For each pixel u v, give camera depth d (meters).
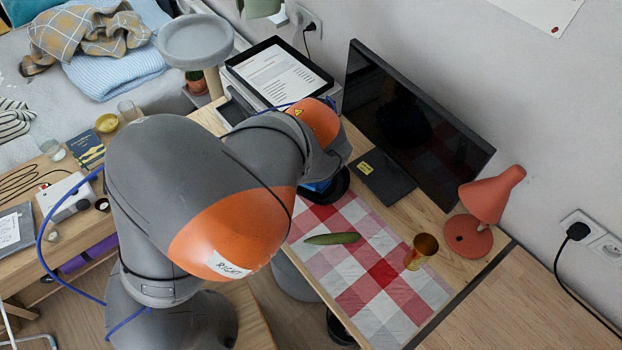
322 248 1.080
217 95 1.724
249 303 1.060
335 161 0.671
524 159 0.916
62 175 1.613
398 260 1.056
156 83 1.908
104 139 1.723
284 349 1.605
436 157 0.936
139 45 1.903
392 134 1.049
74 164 1.645
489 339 0.936
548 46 0.722
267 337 1.008
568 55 0.701
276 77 1.257
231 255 0.353
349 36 1.211
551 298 0.989
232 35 1.456
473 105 0.955
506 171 0.753
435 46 0.950
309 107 0.679
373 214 1.139
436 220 1.125
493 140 0.964
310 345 1.612
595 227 0.844
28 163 1.653
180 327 0.670
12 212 1.487
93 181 1.593
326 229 1.113
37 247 0.507
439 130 0.875
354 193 1.181
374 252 1.071
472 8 0.809
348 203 1.161
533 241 1.041
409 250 0.975
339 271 1.041
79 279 1.789
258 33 1.741
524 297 0.992
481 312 0.973
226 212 0.347
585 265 0.936
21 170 1.632
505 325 0.954
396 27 1.023
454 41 0.895
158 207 0.344
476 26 0.826
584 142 0.768
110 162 0.372
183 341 0.697
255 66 1.290
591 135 0.748
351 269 1.044
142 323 0.625
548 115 0.801
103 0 2.147
